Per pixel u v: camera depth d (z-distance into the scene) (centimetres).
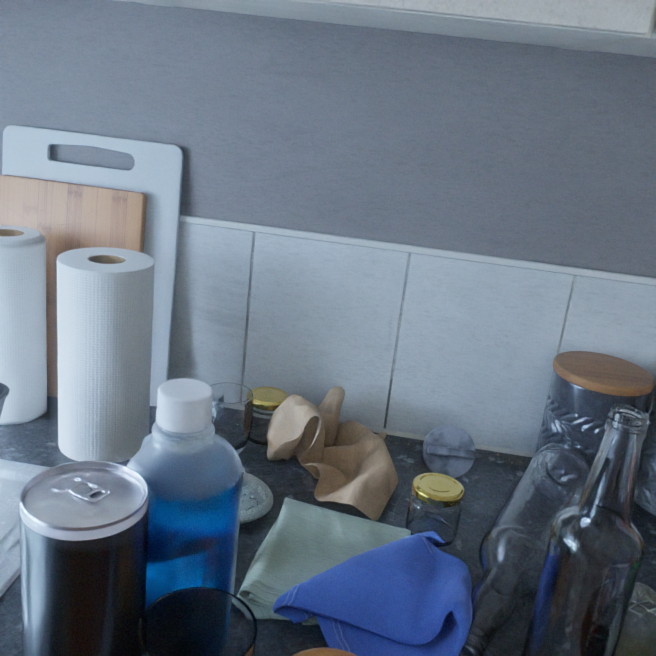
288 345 102.7
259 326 102.4
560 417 90.2
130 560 50.3
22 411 95.8
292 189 96.8
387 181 94.8
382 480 87.0
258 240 98.7
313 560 74.6
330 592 68.2
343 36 90.3
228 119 95.2
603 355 95.2
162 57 94.0
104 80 95.9
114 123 97.4
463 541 82.0
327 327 101.1
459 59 89.3
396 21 72.8
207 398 56.0
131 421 89.1
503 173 92.6
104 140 97.3
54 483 51.8
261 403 95.5
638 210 91.8
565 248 94.4
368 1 59.1
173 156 96.6
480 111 90.8
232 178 97.5
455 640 62.6
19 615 64.7
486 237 95.3
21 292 90.8
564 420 89.4
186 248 100.4
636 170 90.4
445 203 94.7
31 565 48.9
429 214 95.4
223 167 97.2
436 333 99.2
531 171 92.1
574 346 97.2
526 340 97.9
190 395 55.8
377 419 104.2
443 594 70.2
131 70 95.0
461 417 102.4
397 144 93.3
